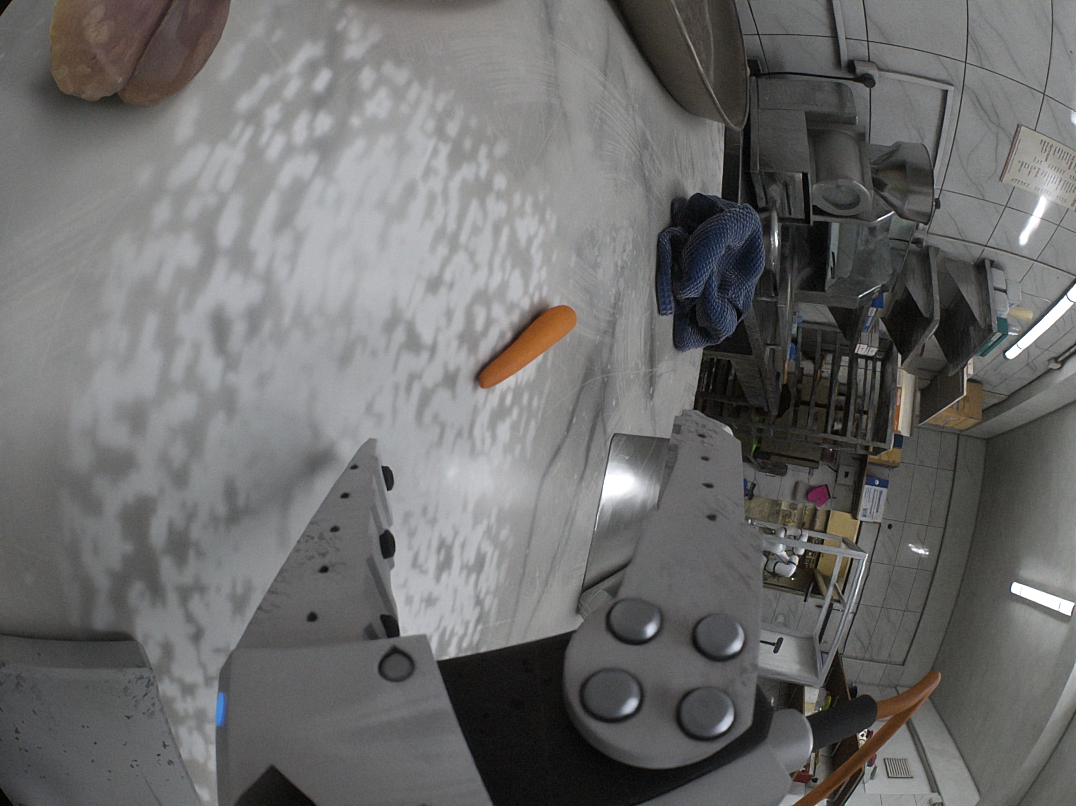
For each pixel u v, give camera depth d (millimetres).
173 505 71
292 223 88
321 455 105
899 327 1781
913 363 2447
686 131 317
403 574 134
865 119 881
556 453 206
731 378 3533
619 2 191
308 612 55
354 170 98
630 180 235
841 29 614
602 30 187
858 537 3762
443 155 122
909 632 3122
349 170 97
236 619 84
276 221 85
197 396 76
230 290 79
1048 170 504
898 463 3418
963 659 2193
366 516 76
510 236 157
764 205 922
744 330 1713
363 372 114
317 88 82
